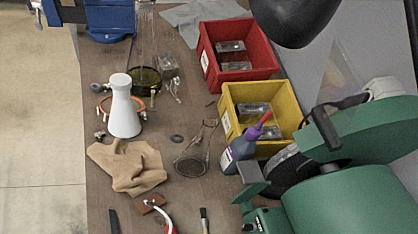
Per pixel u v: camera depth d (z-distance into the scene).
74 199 1.567
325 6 0.299
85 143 0.646
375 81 0.477
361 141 0.336
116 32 0.813
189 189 0.598
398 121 0.302
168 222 0.537
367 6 0.545
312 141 0.338
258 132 0.477
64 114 1.879
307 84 0.670
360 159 0.390
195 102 0.729
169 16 0.885
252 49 0.787
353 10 0.561
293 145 0.370
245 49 0.766
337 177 0.349
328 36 0.614
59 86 2.000
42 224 1.484
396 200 0.319
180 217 0.564
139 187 0.572
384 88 0.467
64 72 2.068
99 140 0.648
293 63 0.719
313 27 0.314
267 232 0.467
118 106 0.565
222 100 0.684
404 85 0.468
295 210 0.398
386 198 0.321
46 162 1.682
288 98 0.654
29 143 1.745
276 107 0.702
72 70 2.083
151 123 0.687
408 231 0.302
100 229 0.543
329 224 0.345
